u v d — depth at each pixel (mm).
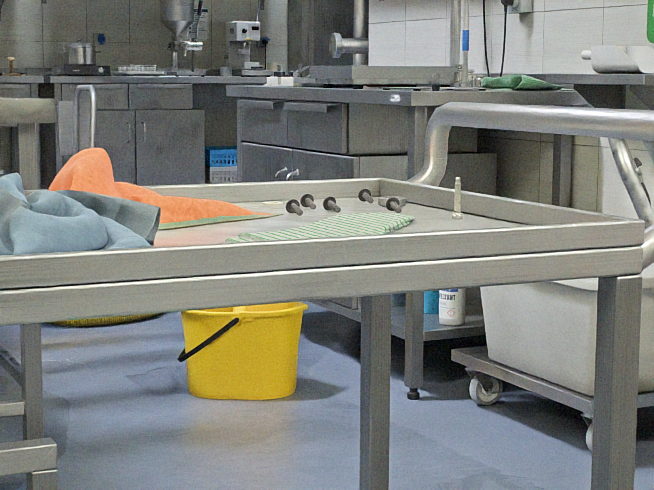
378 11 4837
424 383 3806
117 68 8343
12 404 2845
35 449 2725
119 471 2952
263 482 2879
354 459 3054
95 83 7670
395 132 3981
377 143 3958
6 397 3615
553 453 3111
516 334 3346
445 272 880
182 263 794
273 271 824
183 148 7967
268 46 8779
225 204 1090
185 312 3627
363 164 3858
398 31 4705
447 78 3955
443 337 3626
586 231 929
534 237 909
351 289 849
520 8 3919
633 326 960
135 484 2860
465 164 4018
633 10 3505
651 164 3473
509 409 3517
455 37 4105
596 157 3688
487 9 4160
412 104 3450
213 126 8717
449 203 1192
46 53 8154
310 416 3434
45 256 756
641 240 953
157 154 7897
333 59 6171
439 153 1325
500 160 4140
